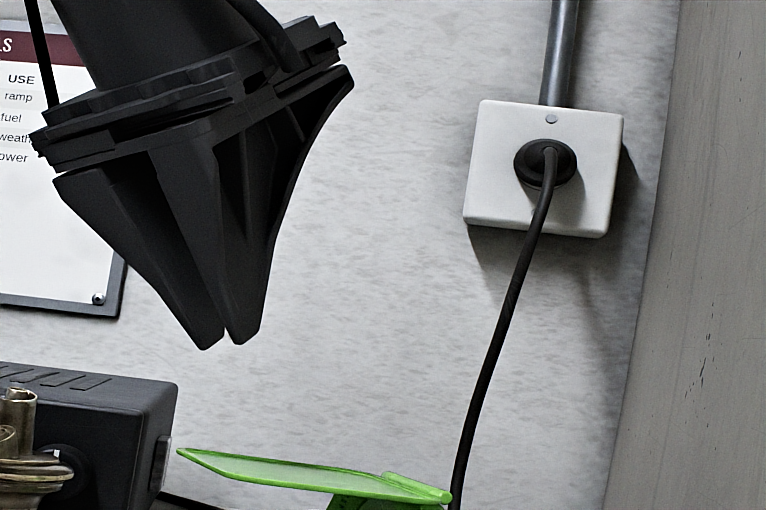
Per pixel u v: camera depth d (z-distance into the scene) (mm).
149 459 691
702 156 685
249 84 486
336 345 916
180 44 463
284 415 921
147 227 477
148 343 939
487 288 898
